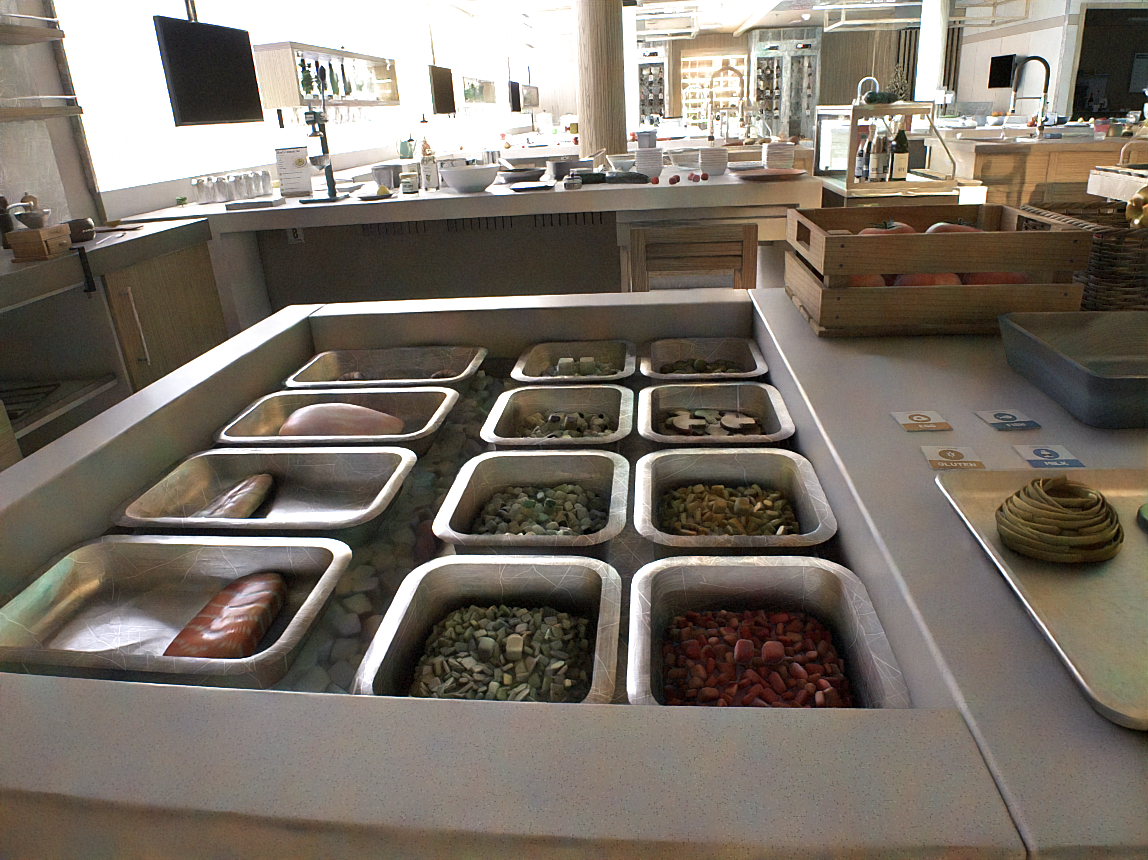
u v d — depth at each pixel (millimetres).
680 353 1064
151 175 3206
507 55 10441
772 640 490
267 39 4199
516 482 740
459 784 317
